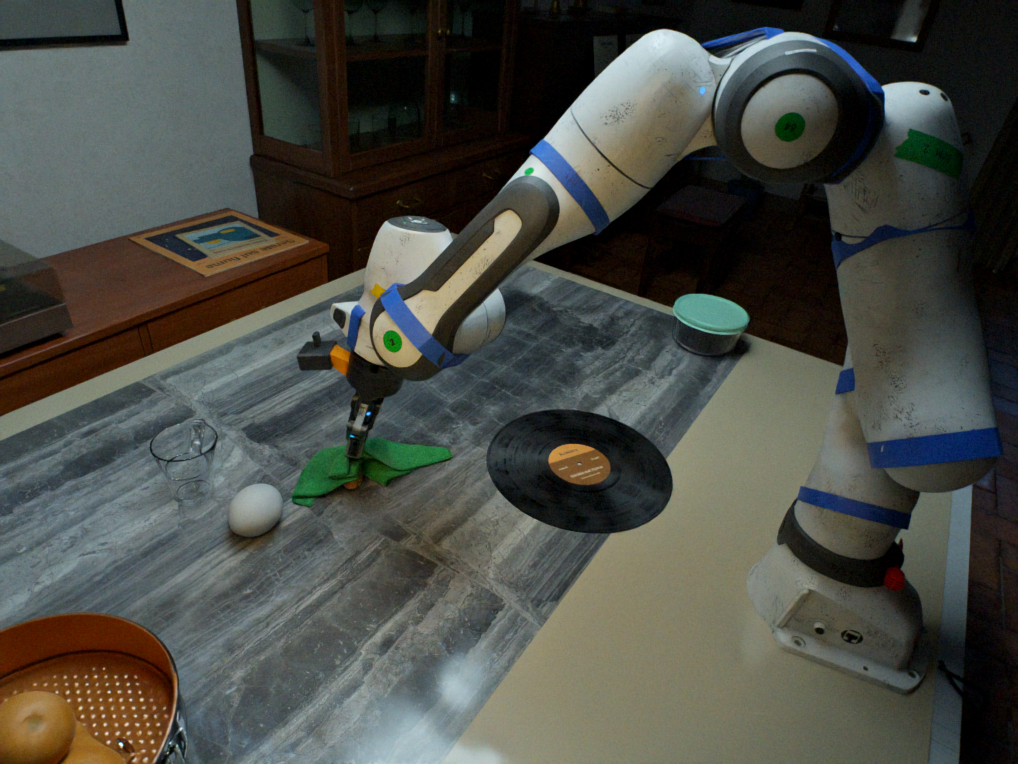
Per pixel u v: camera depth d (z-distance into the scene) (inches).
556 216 23.22
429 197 83.39
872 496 27.11
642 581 33.50
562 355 51.98
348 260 75.79
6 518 32.75
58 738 20.90
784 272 152.91
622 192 23.53
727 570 34.69
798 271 154.31
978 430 21.57
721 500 39.34
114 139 62.94
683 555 35.29
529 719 26.80
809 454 44.14
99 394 42.02
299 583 31.28
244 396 43.33
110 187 64.30
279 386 44.67
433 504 36.65
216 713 25.69
